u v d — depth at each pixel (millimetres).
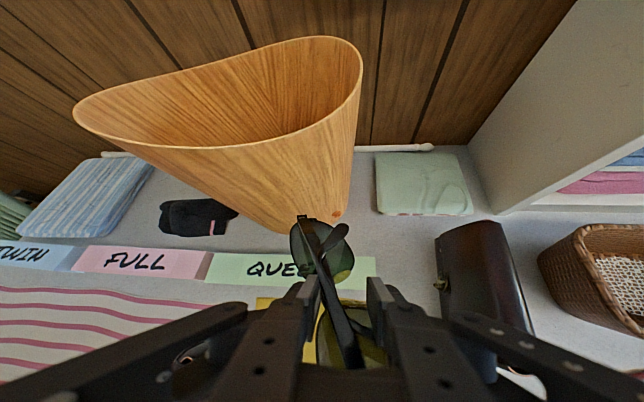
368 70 371
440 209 386
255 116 357
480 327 60
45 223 472
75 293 407
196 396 56
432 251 377
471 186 445
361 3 285
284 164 181
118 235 477
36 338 369
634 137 200
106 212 474
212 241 440
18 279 441
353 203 454
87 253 395
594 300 245
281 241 422
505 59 338
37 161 769
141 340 52
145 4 303
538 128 308
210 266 346
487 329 59
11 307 406
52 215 483
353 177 496
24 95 479
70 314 386
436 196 402
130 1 301
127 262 374
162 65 388
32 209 602
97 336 359
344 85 251
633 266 323
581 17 253
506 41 315
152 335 54
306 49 253
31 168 827
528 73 330
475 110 433
